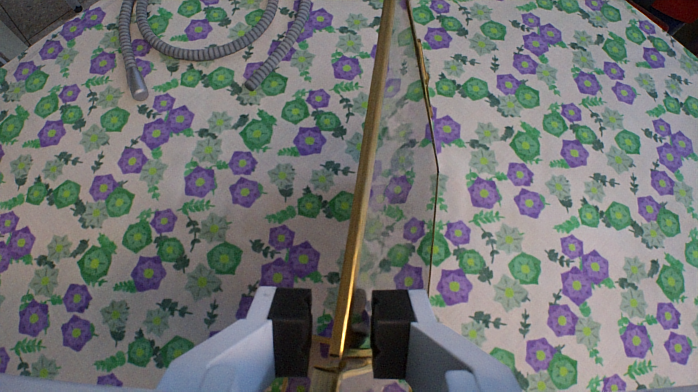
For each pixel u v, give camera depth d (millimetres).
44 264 267
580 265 274
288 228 280
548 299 266
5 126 305
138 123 307
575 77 331
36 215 280
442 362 80
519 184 295
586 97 324
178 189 289
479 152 304
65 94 316
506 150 305
